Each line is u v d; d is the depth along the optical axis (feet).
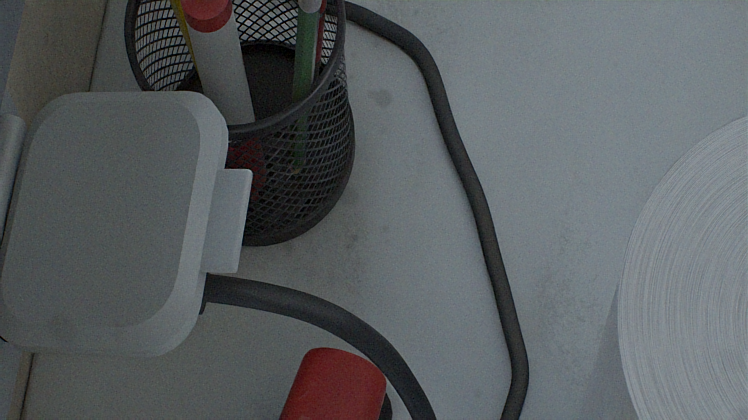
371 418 1.847
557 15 2.196
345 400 1.846
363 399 1.851
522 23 2.193
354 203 2.100
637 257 1.254
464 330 2.033
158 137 1.250
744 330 1.231
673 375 1.219
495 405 1.996
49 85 1.995
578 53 2.174
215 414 1.999
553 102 2.148
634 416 1.220
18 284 1.235
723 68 2.161
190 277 1.200
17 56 1.853
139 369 2.023
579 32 2.186
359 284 2.059
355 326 1.386
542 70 2.166
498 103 2.149
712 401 1.211
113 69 2.181
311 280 2.062
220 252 1.205
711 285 1.245
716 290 1.244
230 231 1.209
